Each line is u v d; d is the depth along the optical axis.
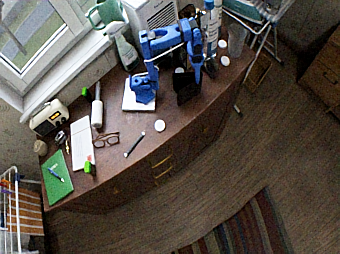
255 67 0.536
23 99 0.971
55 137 0.799
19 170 1.346
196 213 0.736
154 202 1.012
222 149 0.718
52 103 0.793
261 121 0.464
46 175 0.793
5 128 0.964
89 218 1.359
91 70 0.775
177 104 0.453
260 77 0.491
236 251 0.384
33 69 0.834
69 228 1.457
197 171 0.836
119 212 1.188
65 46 0.770
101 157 0.627
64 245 1.408
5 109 0.861
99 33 0.688
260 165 0.418
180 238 0.754
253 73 0.553
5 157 1.179
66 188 0.676
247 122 0.574
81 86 0.838
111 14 0.551
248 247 0.320
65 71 0.765
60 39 0.739
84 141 0.706
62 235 1.474
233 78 0.298
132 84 0.544
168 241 0.811
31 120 0.871
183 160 0.753
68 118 0.827
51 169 0.785
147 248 0.900
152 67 0.415
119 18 0.565
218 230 0.554
